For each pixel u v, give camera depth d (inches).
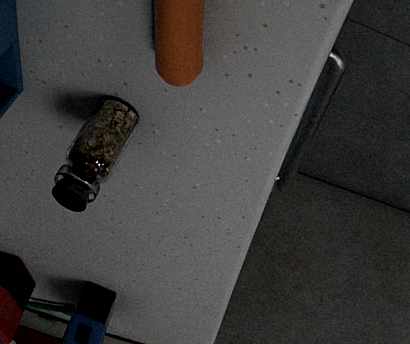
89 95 7.39
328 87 10.47
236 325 47.64
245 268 51.41
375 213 63.82
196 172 8.90
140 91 7.31
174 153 8.50
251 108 7.53
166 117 7.77
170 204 9.81
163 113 7.70
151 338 16.75
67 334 12.22
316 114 11.14
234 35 6.42
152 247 11.33
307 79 7.02
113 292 13.65
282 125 7.80
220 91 7.27
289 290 52.45
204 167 8.77
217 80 7.09
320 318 52.37
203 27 6.06
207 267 11.88
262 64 6.82
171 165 8.78
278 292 51.73
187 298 13.52
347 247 58.97
